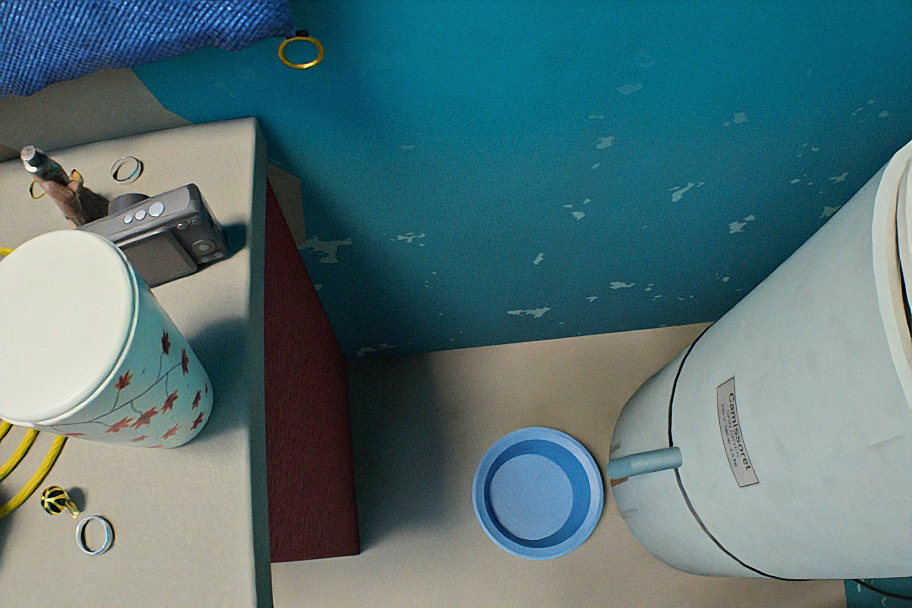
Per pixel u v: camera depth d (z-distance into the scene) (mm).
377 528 882
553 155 515
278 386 464
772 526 477
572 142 500
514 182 550
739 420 486
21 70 297
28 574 296
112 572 301
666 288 844
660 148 518
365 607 837
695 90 445
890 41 381
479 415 951
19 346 204
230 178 399
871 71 419
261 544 328
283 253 535
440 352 989
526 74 417
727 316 602
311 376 623
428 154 496
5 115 363
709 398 553
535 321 910
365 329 859
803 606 836
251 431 339
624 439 820
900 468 303
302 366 577
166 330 253
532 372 979
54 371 202
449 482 910
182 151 408
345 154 482
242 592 301
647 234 677
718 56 408
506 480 909
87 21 278
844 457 354
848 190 614
